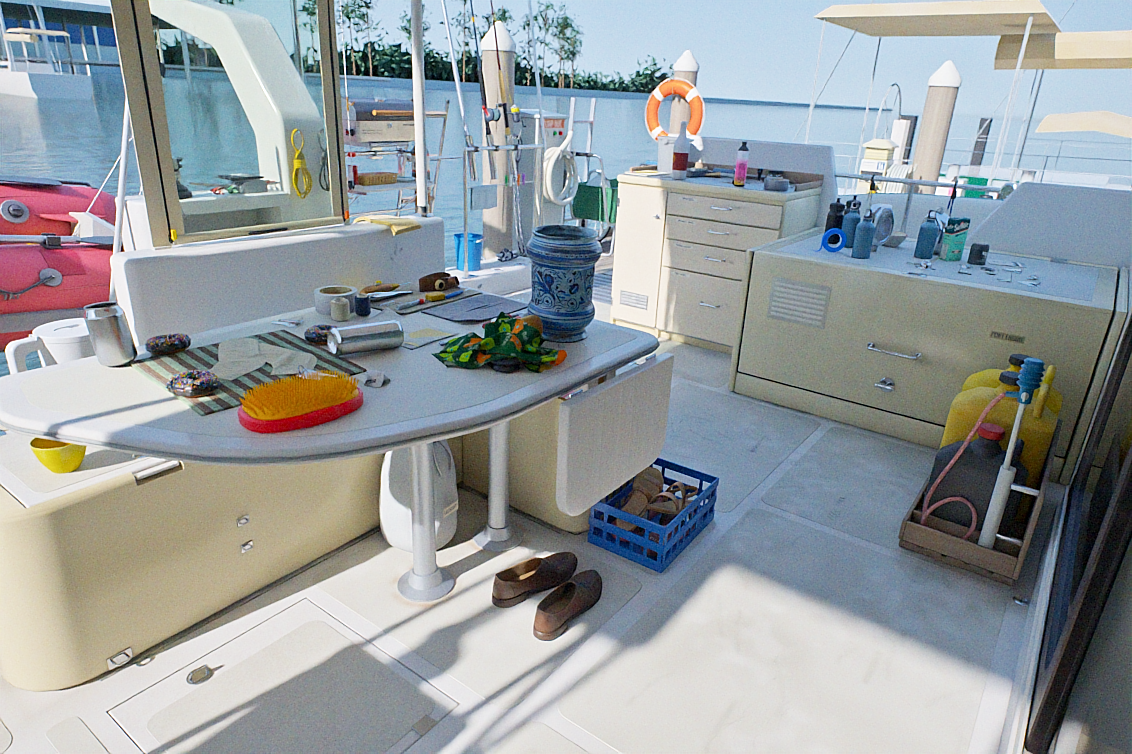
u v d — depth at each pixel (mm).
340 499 2002
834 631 1823
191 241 2004
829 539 2211
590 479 1496
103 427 1125
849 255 3037
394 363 1441
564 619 1767
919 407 2826
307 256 2222
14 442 1625
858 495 2471
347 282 2368
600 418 1465
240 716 1498
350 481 2015
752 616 1862
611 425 1510
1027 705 1315
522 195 5526
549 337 1611
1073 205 3125
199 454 1076
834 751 1482
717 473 2574
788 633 1808
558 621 1744
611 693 1600
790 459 2705
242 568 1799
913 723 1559
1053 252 3214
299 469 1863
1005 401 2149
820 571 2056
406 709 1534
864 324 2864
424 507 1805
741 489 2474
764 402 3213
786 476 2576
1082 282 2737
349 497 2027
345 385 1231
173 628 1687
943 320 2688
